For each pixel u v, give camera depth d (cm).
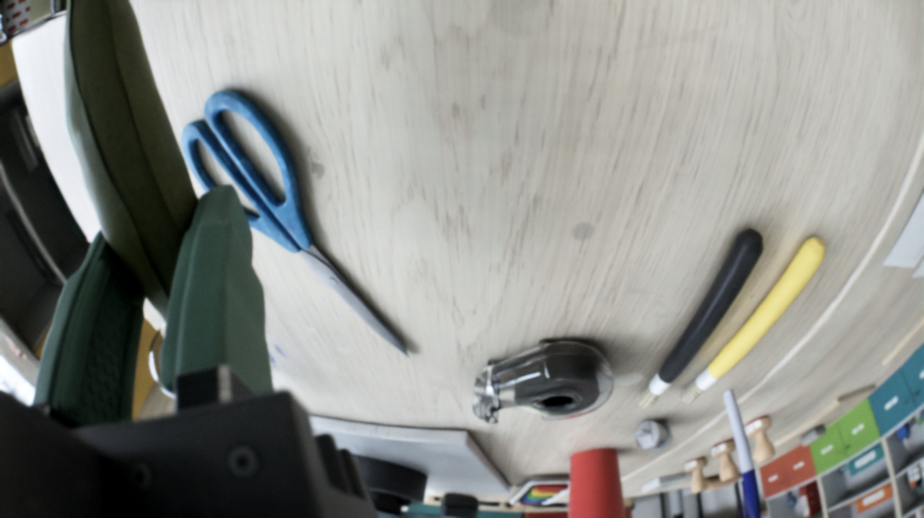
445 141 11.5
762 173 9.9
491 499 70.9
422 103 10.6
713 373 18.2
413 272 16.1
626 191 11.8
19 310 61.2
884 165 6.9
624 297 15.6
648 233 12.9
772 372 20.7
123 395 5.3
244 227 9.4
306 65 9.8
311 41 9.2
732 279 12.2
